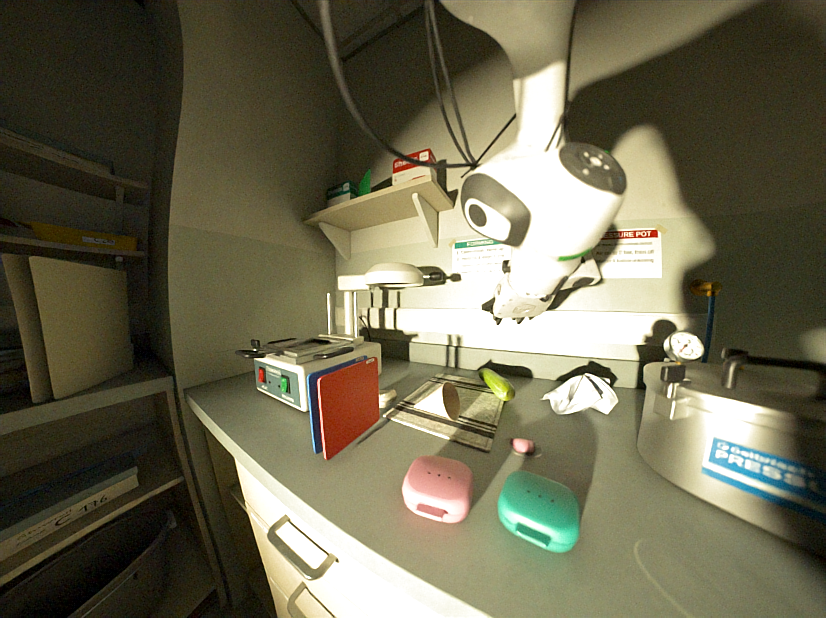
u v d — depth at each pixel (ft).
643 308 1.565
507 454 0.968
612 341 1.627
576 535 0.497
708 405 0.577
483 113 2.051
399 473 0.870
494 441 1.073
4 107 1.596
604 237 1.661
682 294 1.417
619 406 1.322
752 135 1.144
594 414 1.258
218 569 1.747
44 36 1.732
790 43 1.096
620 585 0.412
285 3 2.006
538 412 1.340
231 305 1.975
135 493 1.396
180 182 1.493
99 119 1.878
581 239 0.634
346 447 1.034
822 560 0.474
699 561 0.445
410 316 2.528
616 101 1.483
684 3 1.249
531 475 0.721
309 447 1.019
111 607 1.321
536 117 0.720
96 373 1.251
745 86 1.149
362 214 2.412
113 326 1.433
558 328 1.815
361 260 2.962
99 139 1.880
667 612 0.373
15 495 1.426
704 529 0.508
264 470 0.843
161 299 1.719
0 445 1.571
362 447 1.038
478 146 2.112
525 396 1.585
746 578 0.426
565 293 1.851
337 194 2.560
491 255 2.132
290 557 0.692
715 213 1.259
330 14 0.260
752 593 0.408
